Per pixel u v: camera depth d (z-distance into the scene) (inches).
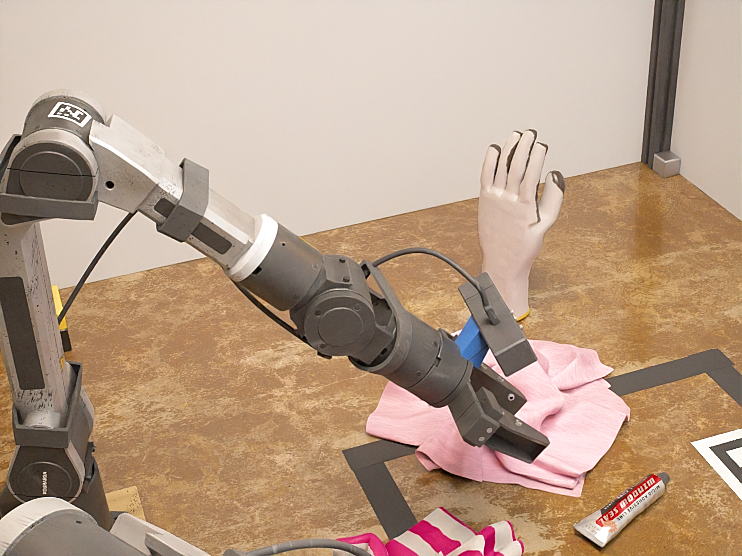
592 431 46.83
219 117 56.68
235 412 49.42
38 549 18.41
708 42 60.13
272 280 35.43
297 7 55.23
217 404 49.94
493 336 37.30
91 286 58.47
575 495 44.14
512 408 41.94
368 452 46.84
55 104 33.82
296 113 58.00
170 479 46.05
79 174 32.22
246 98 56.67
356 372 51.40
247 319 55.32
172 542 19.33
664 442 46.52
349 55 57.42
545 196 51.20
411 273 58.09
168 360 52.82
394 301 37.77
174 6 53.17
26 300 35.19
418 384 38.15
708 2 59.36
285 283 35.55
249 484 45.59
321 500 44.64
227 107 56.56
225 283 58.12
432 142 61.60
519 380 47.75
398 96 59.51
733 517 42.85
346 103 58.69
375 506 44.21
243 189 59.11
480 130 62.26
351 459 46.53
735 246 58.80
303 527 43.46
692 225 60.75
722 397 48.74
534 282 56.86
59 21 51.72
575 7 60.48
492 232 52.31
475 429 36.99
